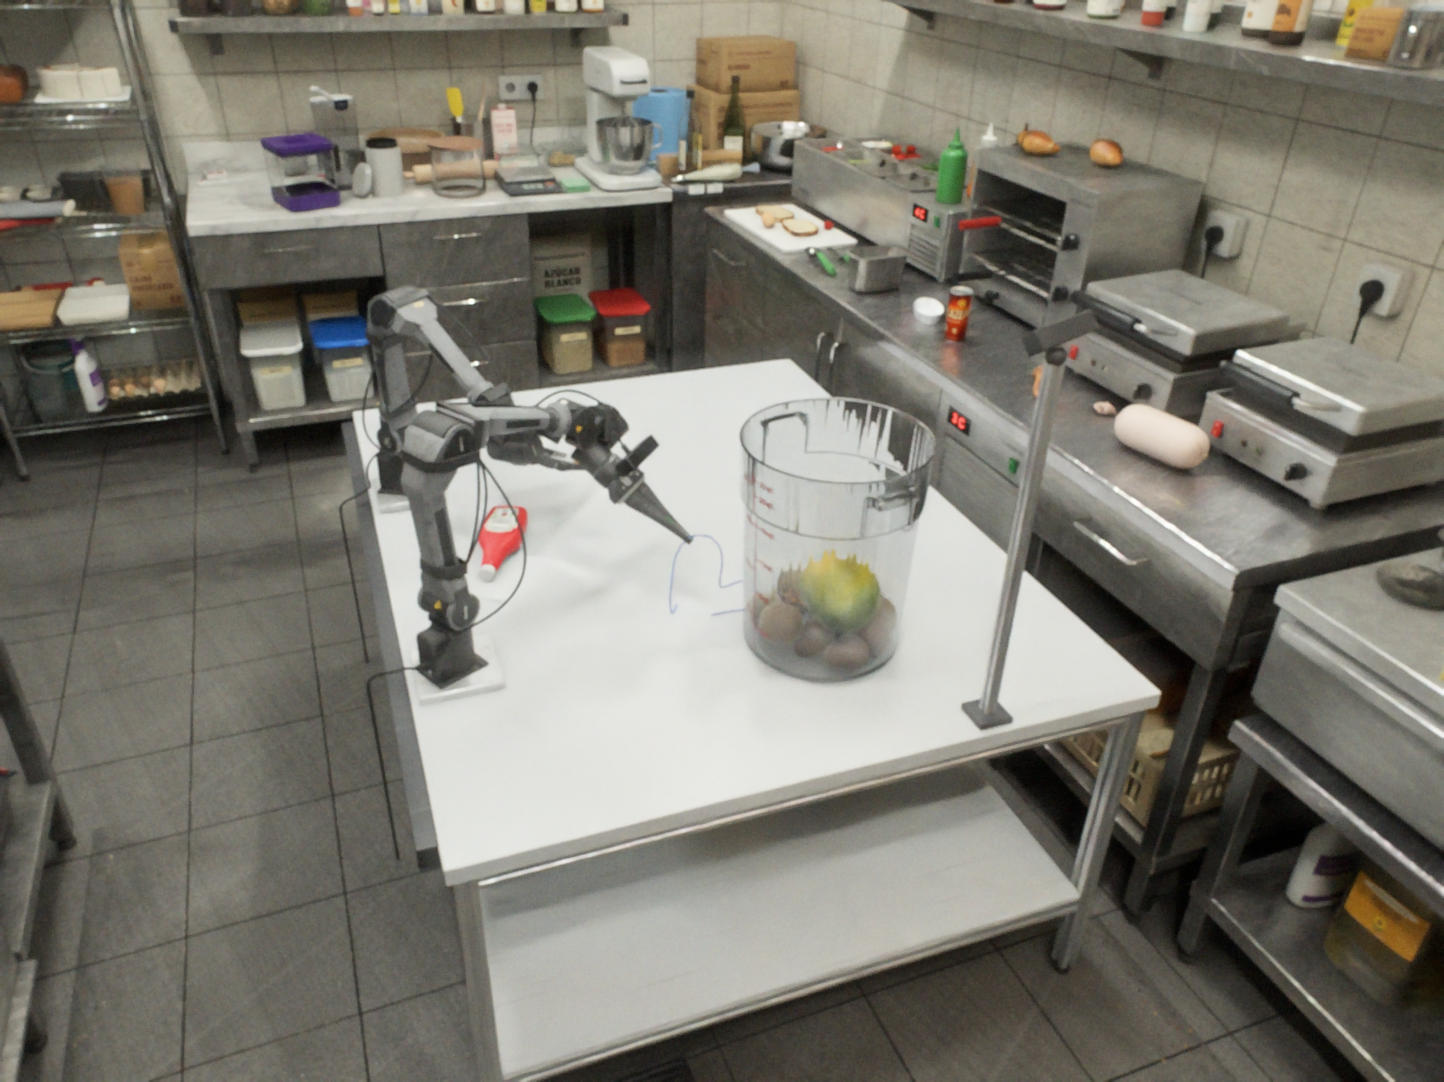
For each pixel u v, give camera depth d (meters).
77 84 3.403
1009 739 1.723
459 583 1.689
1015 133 3.205
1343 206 2.281
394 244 3.652
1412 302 2.180
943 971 2.158
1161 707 2.484
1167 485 2.037
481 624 1.926
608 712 1.729
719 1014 1.845
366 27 3.663
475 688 1.753
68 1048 1.998
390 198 3.713
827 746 1.670
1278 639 1.794
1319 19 2.249
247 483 3.811
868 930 1.956
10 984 1.886
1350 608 1.700
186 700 2.818
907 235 3.112
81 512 3.621
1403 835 1.680
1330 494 1.922
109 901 2.276
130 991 2.098
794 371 2.943
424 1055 1.990
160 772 2.596
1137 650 2.692
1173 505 1.972
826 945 1.927
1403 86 1.837
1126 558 1.982
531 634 1.903
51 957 2.162
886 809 2.210
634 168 3.873
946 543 2.189
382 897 2.289
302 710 2.790
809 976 1.873
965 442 2.475
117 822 2.461
